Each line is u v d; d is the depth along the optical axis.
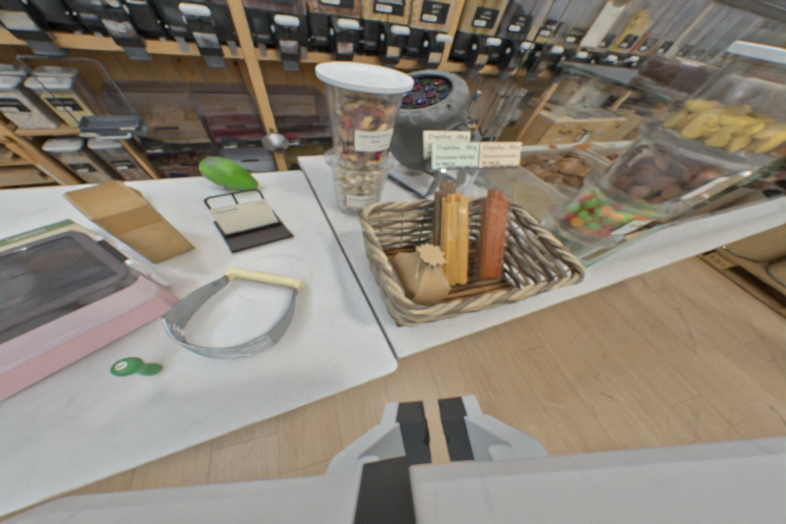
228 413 0.273
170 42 0.906
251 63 1.040
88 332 0.269
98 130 0.944
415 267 0.312
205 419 0.267
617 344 1.277
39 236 0.340
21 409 0.252
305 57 1.089
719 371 1.251
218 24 0.893
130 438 0.249
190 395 0.279
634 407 1.076
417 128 0.434
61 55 0.781
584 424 1.005
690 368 1.241
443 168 0.327
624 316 1.406
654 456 0.053
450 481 0.052
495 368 1.109
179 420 0.263
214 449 0.807
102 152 1.264
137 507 0.056
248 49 0.999
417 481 0.053
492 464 0.056
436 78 0.455
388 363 0.331
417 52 1.218
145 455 0.242
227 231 0.432
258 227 0.447
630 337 1.317
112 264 0.264
